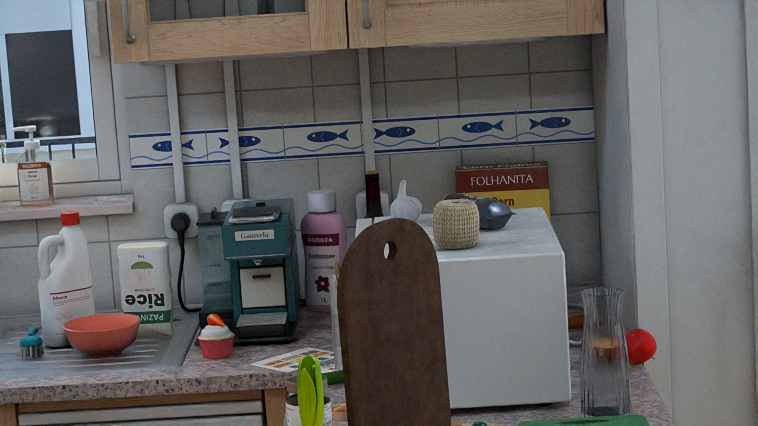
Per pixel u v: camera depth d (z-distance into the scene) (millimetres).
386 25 3659
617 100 3568
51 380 3529
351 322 2591
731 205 3438
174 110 4008
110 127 4144
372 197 3714
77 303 3798
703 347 3482
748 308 3469
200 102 4018
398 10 3654
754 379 3491
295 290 3818
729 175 3429
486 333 3102
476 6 3652
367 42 3665
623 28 3401
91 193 4162
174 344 3743
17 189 4162
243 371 3508
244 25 3661
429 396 2738
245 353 3645
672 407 3501
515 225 3341
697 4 3378
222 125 4026
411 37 3663
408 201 3417
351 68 4005
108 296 4089
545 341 3104
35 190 4060
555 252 3083
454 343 3105
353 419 2609
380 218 3495
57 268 3784
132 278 3791
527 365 3111
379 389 2647
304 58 4002
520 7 3652
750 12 3372
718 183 3431
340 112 4020
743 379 3491
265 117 4023
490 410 3149
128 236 4067
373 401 2638
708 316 3472
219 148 4034
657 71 3390
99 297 4089
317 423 2569
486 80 4007
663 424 3007
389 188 4047
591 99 4013
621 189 3592
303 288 4084
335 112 4020
